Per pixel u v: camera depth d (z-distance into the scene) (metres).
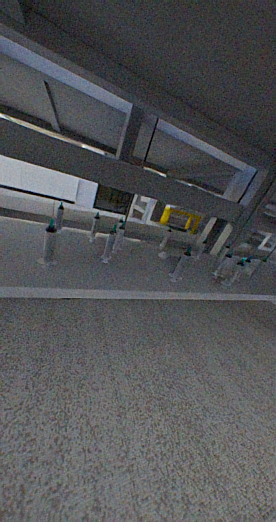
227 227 0.850
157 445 0.327
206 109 0.493
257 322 0.865
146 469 0.294
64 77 0.482
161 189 0.623
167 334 0.614
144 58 0.376
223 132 0.569
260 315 0.946
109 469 0.283
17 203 0.771
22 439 0.288
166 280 0.422
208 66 0.350
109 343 0.513
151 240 0.997
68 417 0.330
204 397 0.437
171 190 0.636
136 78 0.435
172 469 0.302
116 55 0.390
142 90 0.450
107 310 0.648
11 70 0.585
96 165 0.521
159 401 0.400
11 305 0.548
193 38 0.302
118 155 0.575
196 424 0.376
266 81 0.346
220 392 0.461
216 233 0.987
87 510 0.242
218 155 0.736
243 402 0.452
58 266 0.346
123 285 0.344
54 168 0.493
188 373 0.489
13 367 0.385
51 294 0.281
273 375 0.567
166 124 0.617
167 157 1.110
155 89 0.457
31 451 0.279
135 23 0.305
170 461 0.311
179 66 0.370
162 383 0.442
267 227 0.908
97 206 3.241
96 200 3.140
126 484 0.273
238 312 0.910
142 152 1.163
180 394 0.428
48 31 0.356
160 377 0.456
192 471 0.307
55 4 0.312
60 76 0.479
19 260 0.327
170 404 0.400
